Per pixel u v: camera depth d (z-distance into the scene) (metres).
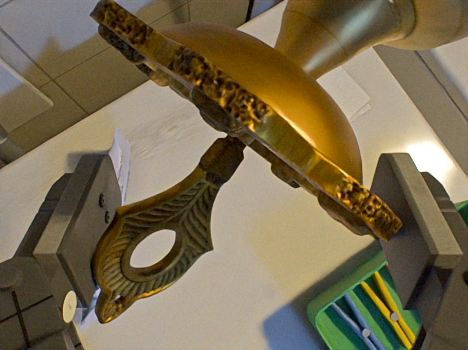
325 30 0.094
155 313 0.352
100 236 0.105
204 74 0.060
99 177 0.104
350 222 0.073
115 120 0.378
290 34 0.098
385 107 0.394
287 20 0.099
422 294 0.087
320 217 0.373
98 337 0.346
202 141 0.379
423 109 0.472
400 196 0.096
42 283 0.076
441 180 0.385
